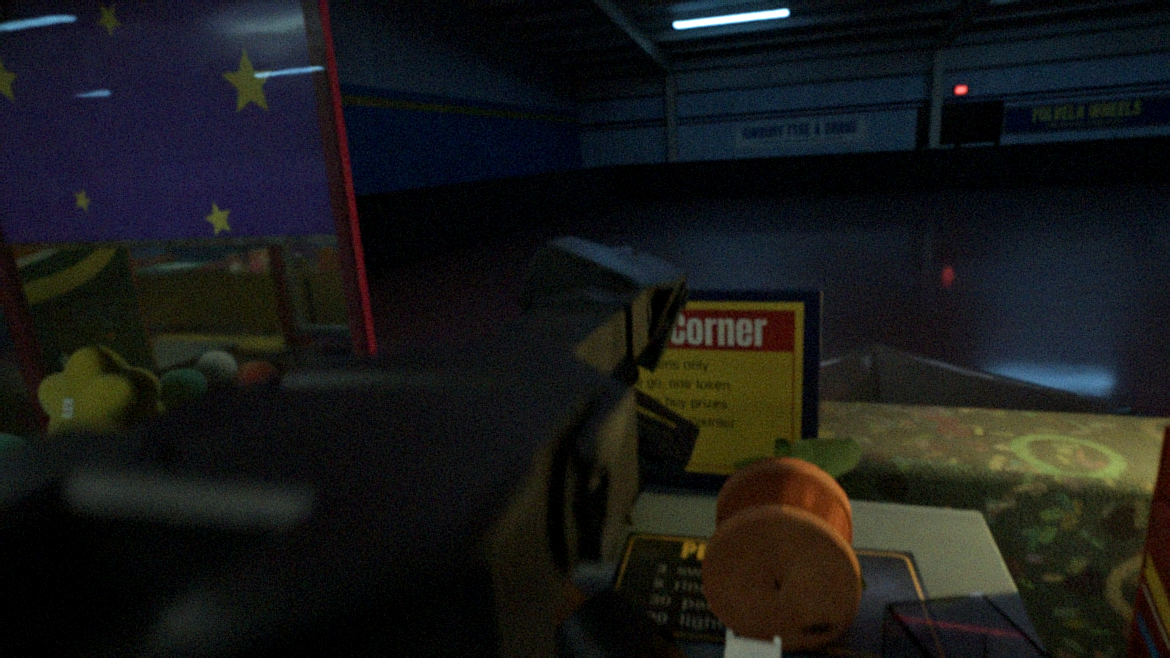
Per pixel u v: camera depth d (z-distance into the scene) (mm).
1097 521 846
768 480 616
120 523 99
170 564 99
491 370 169
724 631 599
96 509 100
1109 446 902
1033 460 876
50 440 119
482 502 88
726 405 814
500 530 87
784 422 798
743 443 820
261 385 159
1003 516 878
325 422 132
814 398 780
